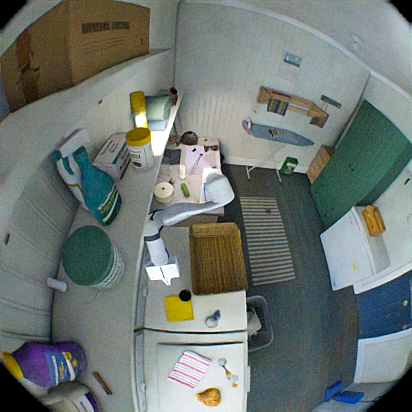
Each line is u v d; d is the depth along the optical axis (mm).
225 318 804
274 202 2543
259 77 1753
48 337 164
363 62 1082
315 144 2553
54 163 304
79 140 245
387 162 1096
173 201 1268
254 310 1515
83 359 168
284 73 1652
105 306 285
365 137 1415
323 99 1835
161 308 801
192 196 1317
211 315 810
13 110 108
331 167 2178
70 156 292
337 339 1207
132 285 331
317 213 2517
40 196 259
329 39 1052
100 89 129
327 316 1463
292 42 1277
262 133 2125
